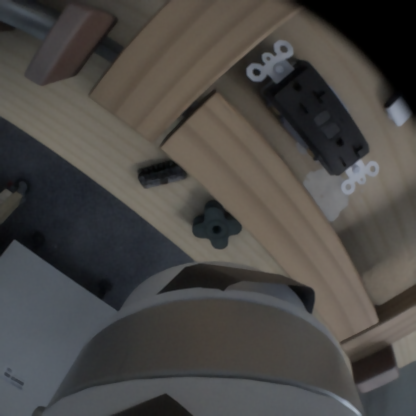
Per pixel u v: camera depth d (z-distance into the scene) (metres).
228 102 0.122
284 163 0.133
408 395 0.795
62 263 1.434
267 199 0.148
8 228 1.345
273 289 0.085
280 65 0.112
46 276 1.195
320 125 0.126
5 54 0.156
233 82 0.148
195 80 0.112
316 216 0.144
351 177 0.146
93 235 1.259
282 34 0.111
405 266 0.193
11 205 1.001
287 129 0.160
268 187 0.143
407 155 0.129
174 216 0.239
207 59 0.102
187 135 0.135
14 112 0.196
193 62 0.105
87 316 1.234
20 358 0.972
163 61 0.108
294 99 0.121
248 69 0.122
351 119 0.120
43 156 1.022
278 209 0.150
